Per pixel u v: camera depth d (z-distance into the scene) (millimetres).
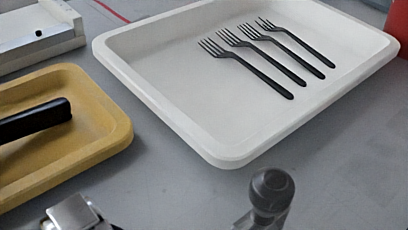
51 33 464
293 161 366
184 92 433
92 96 390
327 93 388
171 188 335
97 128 379
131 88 393
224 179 346
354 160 370
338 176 354
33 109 356
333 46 532
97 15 577
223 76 460
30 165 339
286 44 527
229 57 475
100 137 371
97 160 335
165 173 348
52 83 422
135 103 421
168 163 357
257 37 538
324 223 313
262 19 582
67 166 316
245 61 469
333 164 365
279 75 468
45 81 416
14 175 329
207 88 440
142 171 348
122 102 421
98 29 543
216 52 501
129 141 356
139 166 352
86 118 391
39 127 363
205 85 445
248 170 355
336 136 396
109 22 561
